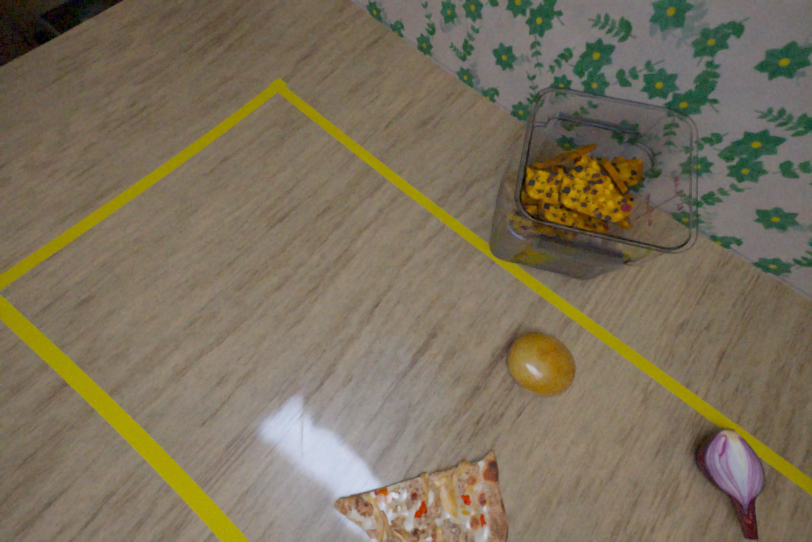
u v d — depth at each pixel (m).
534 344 0.547
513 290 0.625
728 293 0.647
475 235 0.656
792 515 0.543
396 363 0.572
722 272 0.659
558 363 0.535
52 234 0.609
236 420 0.534
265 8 0.799
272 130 0.702
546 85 0.658
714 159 0.579
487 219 0.668
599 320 0.617
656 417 0.572
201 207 0.640
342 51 0.777
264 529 0.495
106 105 0.694
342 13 0.810
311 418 0.539
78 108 0.688
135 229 0.620
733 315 0.634
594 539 0.516
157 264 0.602
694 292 0.644
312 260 0.620
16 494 0.496
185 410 0.535
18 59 0.712
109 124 0.682
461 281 0.625
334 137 0.707
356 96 0.742
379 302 0.603
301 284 0.605
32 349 0.552
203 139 0.685
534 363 0.535
